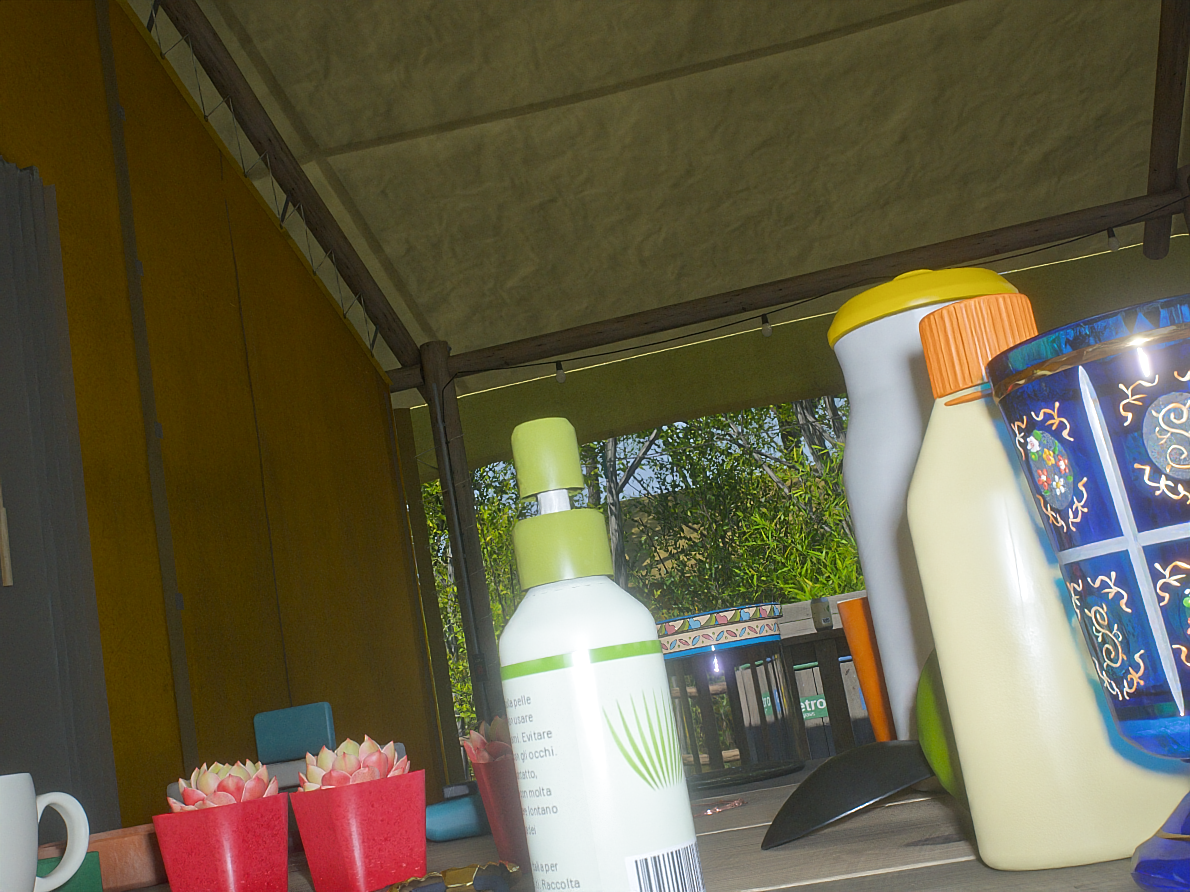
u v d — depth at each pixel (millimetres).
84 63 3361
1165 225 4829
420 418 5568
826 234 4891
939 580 400
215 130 4271
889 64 4214
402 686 4570
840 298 5191
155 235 3547
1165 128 4441
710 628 887
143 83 3668
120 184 3407
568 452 345
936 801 592
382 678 4419
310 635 3963
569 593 331
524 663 326
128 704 2966
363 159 4432
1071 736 378
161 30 3943
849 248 4960
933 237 4943
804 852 506
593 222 4743
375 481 4729
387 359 5312
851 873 438
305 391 4297
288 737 2885
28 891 607
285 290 4300
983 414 403
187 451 3472
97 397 3106
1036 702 382
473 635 4938
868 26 4070
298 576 3969
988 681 388
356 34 3995
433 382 5142
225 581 3524
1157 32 4209
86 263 3178
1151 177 4664
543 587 336
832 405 9684
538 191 4591
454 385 5187
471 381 5468
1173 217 4935
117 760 2881
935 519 400
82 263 3160
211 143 4000
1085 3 4084
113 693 2920
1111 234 4635
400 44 4030
